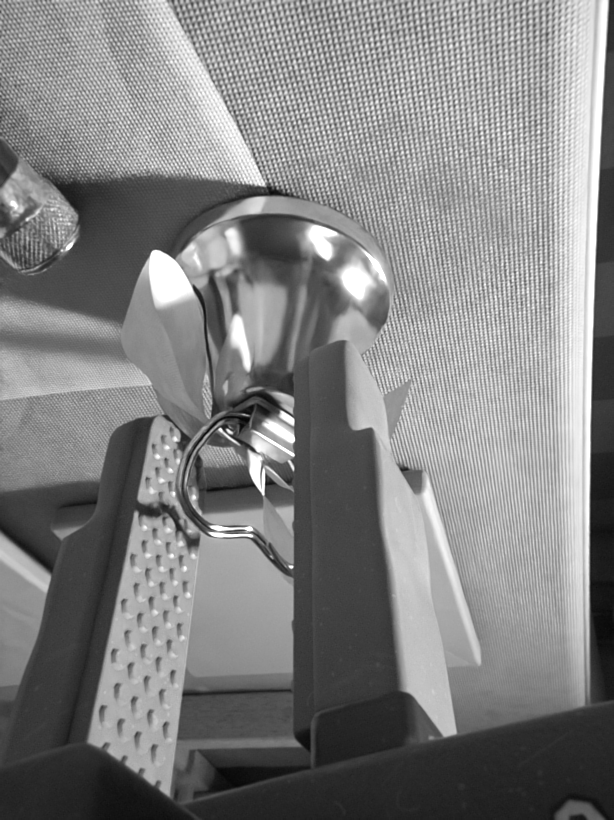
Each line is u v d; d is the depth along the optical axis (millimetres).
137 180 164
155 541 140
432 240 173
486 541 265
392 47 142
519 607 298
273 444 157
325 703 95
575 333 194
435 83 147
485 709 375
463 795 69
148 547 136
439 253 175
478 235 171
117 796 63
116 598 125
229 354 159
